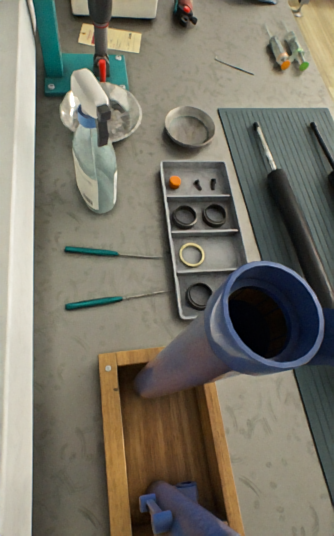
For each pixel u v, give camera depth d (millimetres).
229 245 594
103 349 500
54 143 641
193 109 693
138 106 653
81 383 477
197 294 549
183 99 733
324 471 468
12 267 350
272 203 644
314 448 481
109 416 410
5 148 404
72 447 444
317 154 713
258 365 144
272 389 507
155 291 547
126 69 749
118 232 581
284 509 446
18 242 385
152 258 570
